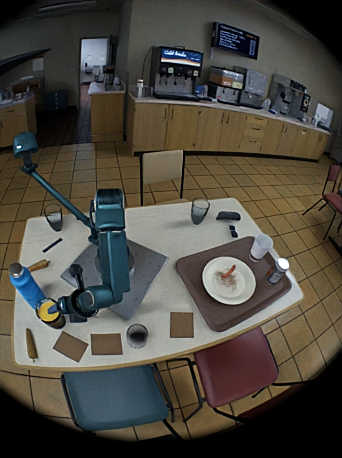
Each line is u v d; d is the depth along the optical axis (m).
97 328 0.619
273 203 2.564
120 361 0.535
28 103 2.961
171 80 2.713
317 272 1.683
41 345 0.527
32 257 0.806
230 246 0.932
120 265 0.411
